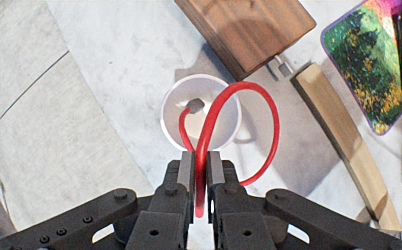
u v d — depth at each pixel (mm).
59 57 1065
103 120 1039
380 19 307
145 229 59
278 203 78
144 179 1019
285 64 255
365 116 295
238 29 229
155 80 301
